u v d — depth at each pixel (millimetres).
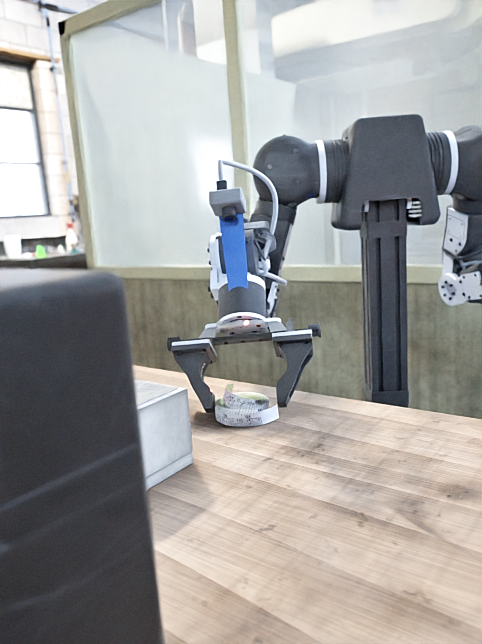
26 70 5420
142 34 6509
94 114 2664
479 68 4262
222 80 3408
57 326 163
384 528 374
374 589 315
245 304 619
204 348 610
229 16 1963
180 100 3126
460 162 832
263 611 304
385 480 439
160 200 3049
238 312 615
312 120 4300
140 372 802
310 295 2010
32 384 157
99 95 2680
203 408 633
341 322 1956
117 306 181
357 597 310
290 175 832
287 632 288
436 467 454
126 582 191
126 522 190
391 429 537
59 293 163
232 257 628
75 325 168
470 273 912
